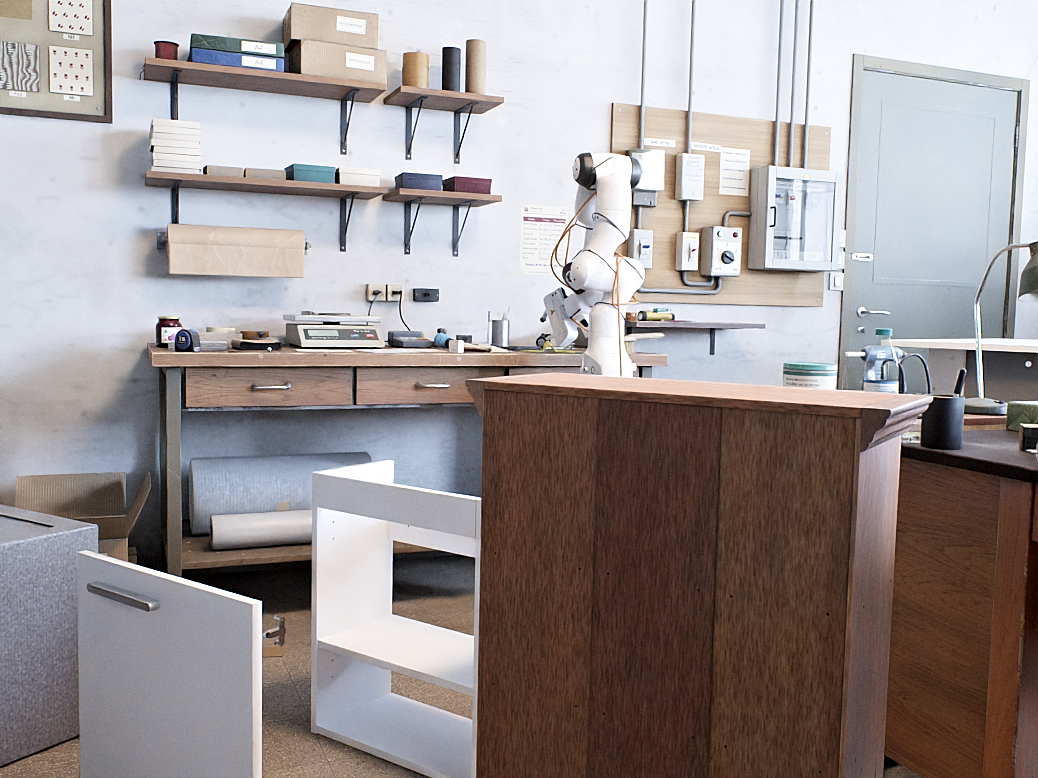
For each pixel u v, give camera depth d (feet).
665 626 4.253
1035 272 6.954
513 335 13.101
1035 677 5.434
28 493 10.341
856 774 4.062
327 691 7.571
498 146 12.799
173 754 5.412
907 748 6.280
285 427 12.053
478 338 12.915
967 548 5.816
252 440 11.915
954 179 15.798
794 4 14.351
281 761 7.039
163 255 11.356
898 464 4.377
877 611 4.203
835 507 3.830
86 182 10.985
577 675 4.507
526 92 12.884
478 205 12.578
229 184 10.945
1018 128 16.189
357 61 11.261
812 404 3.857
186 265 11.033
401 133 12.297
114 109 11.032
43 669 7.046
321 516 7.401
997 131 16.052
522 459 4.602
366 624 7.831
